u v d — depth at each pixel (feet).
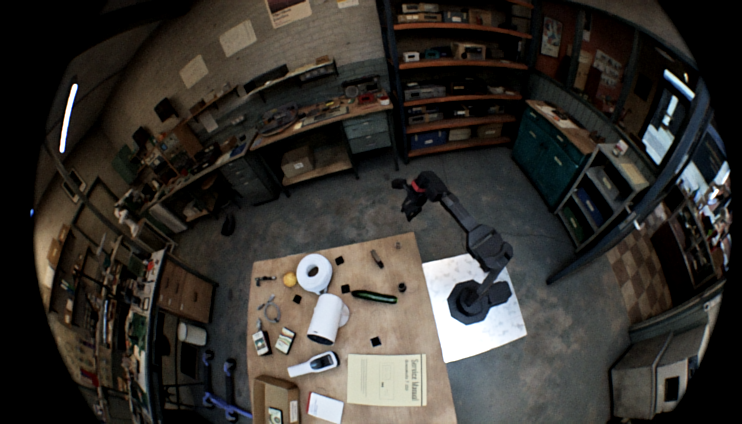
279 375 2.013
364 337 2.280
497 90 5.574
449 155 7.830
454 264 2.962
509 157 7.331
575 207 5.078
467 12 3.672
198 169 5.623
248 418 2.997
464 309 2.319
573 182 4.349
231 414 2.803
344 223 6.649
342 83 5.837
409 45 5.354
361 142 6.518
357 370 2.014
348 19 4.350
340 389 1.887
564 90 4.247
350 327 2.379
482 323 2.363
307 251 6.232
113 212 3.988
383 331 2.298
